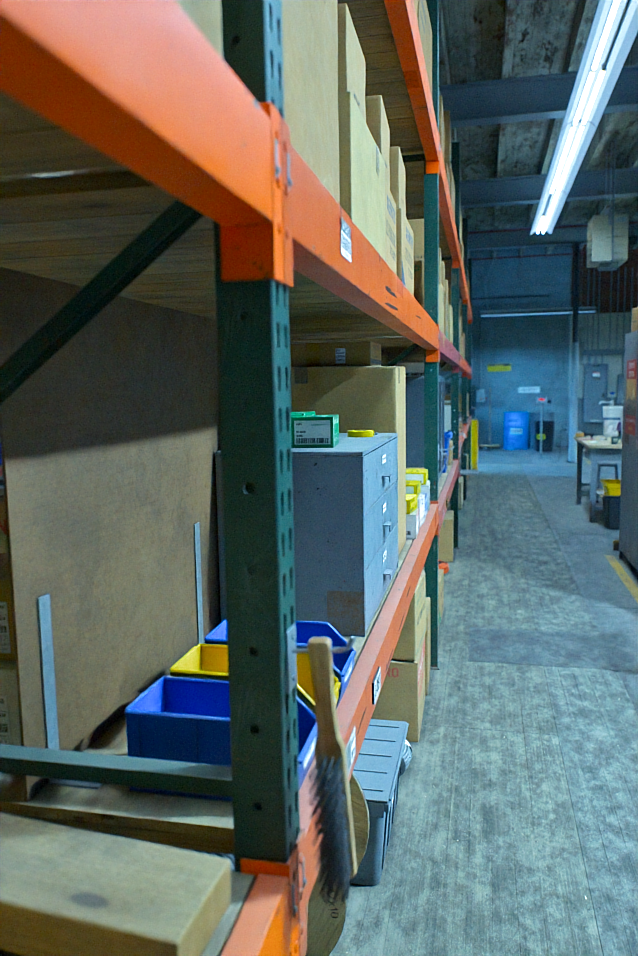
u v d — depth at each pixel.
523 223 15.241
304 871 1.028
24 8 0.396
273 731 0.940
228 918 0.881
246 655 0.936
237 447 0.906
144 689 1.527
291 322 3.000
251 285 0.879
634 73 7.246
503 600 5.354
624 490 6.328
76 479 1.266
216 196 0.740
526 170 11.484
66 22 0.435
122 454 1.426
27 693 1.135
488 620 4.904
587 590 5.573
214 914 0.818
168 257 1.499
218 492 1.907
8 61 0.432
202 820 1.083
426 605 3.871
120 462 1.419
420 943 2.067
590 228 9.998
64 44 0.434
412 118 3.397
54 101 0.492
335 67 1.474
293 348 2.729
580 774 2.947
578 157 7.680
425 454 3.964
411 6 2.378
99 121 0.529
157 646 1.586
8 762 1.057
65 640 1.237
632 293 17.450
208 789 0.993
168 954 0.732
